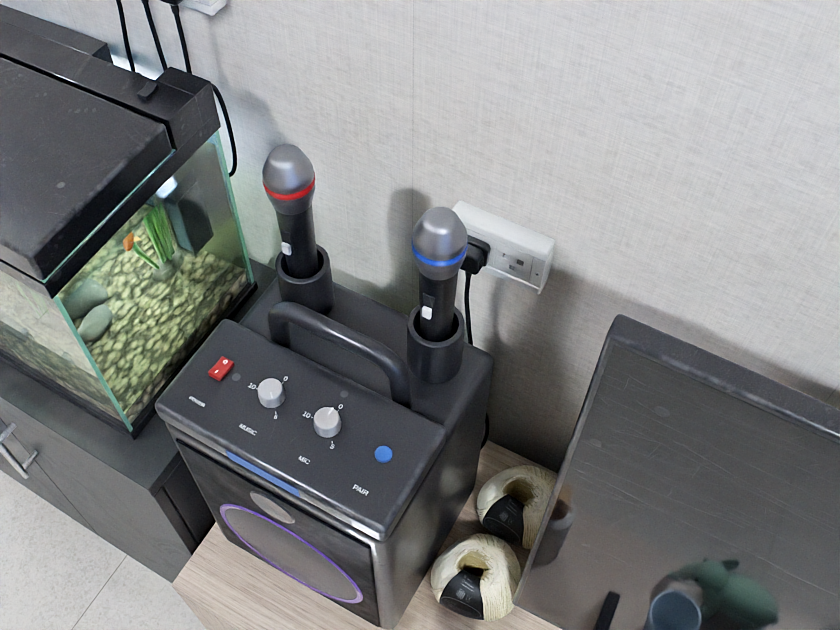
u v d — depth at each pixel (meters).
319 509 0.855
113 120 0.883
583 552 0.861
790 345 0.871
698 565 0.757
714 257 0.837
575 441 0.703
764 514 0.639
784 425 0.548
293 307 0.884
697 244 0.836
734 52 0.660
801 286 0.804
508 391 1.235
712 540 0.710
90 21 1.073
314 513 0.867
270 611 1.154
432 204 1.003
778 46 0.635
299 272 0.927
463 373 0.942
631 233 0.872
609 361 0.595
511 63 0.786
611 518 0.773
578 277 0.967
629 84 0.736
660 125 0.752
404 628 1.143
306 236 0.881
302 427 0.868
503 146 0.873
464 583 1.100
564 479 0.762
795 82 0.650
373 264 1.165
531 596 1.040
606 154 0.810
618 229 0.877
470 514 1.243
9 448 1.451
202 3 0.899
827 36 0.608
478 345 1.183
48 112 0.892
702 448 0.616
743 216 0.779
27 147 0.860
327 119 0.983
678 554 0.760
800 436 0.548
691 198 0.796
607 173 0.828
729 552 0.710
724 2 0.632
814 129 0.672
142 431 1.094
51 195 0.819
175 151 0.919
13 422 1.226
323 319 0.876
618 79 0.738
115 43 1.082
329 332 0.869
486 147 0.887
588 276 0.957
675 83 0.711
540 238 0.937
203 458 0.918
